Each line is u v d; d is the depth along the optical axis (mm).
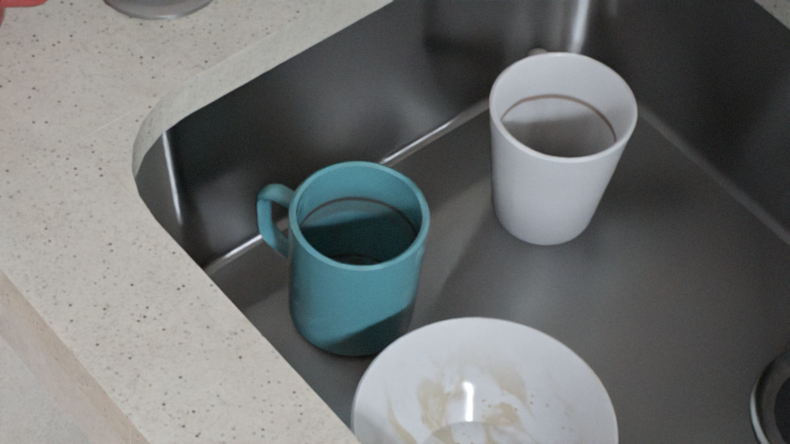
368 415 1184
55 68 1171
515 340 1207
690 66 1321
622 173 1346
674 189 1338
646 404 1243
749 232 1318
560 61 1276
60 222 1108
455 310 1283
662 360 1261
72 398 1204
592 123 1298
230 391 1045
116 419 1054
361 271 1183
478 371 1222
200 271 1089
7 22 1191
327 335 1246
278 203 1235
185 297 1079
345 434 1031
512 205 1288
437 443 1219
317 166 1309
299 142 1280
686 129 1353
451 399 1225
